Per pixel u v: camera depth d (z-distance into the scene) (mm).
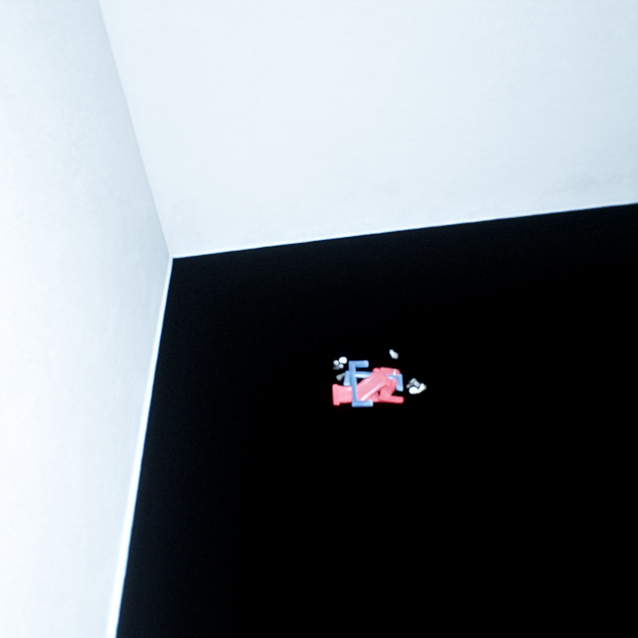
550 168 1240
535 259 1089
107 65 784
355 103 1004
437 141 1110
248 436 658
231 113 957
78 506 431
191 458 627
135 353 708
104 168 684
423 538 525
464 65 1005
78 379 478
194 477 601
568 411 684
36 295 413
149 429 672
